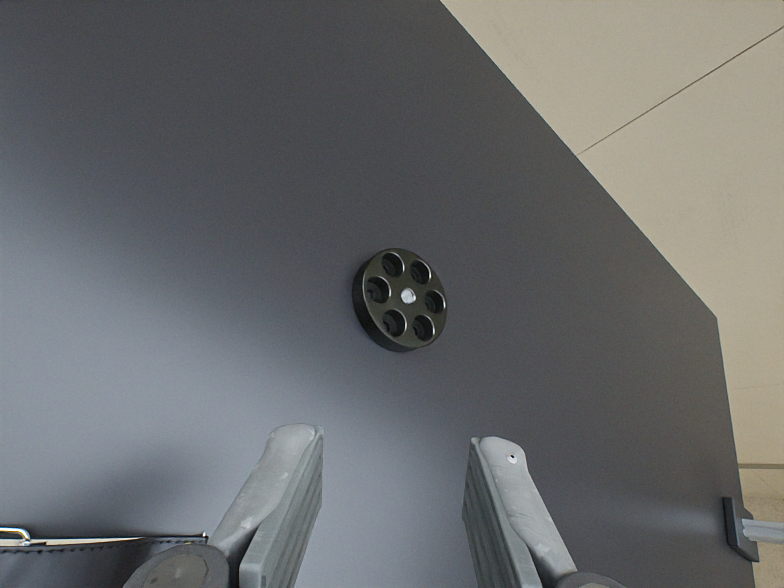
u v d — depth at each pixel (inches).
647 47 23.70
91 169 8.80
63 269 7.96
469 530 3.93
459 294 14.45
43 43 9.03
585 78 25.99
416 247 13.92
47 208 8.12
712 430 23.49
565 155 23.47
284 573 3.09
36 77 8.73
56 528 6.80
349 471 10.07
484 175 17.82
